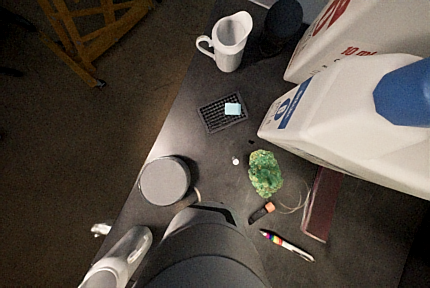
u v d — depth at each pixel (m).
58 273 1.267
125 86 1.275
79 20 1.289
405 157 0.137
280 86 0.344
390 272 0.334
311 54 0.237
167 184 0.314
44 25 1.295
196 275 0.054
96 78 1.281
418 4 0.154
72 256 1.266
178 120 0.350
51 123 1.286
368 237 0.335
